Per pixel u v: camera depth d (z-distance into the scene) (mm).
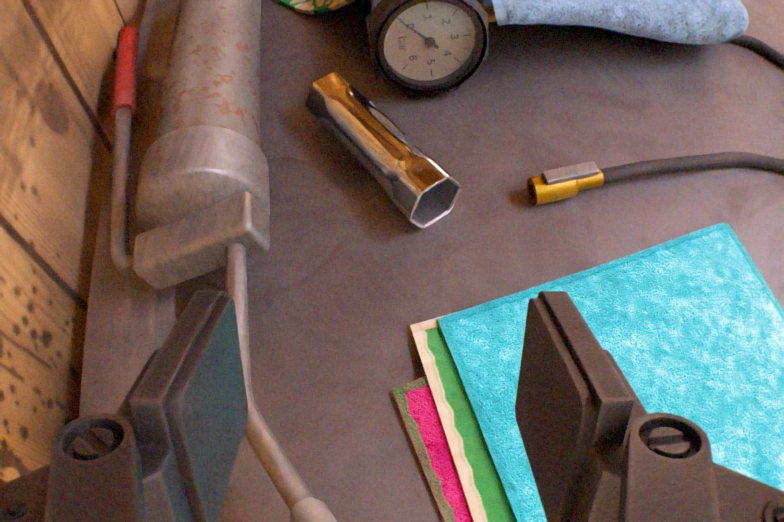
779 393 250
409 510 244
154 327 297
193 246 265
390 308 296
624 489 68
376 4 367
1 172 279
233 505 247
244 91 316
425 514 242
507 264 306
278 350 287
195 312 102
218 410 100
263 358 285
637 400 93
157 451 79
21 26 307
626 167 320
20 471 246
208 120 287
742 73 379
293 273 310
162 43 431
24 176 304
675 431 77
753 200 319
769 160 324
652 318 277
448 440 254
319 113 344
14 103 298
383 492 249
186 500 85
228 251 265
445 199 322
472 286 300
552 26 410
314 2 426
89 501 61
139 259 272
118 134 347
